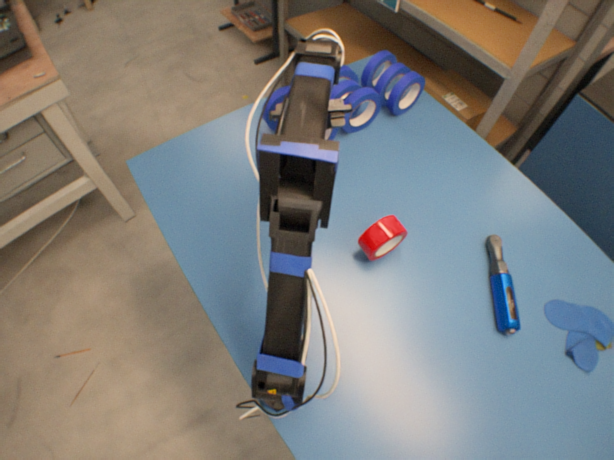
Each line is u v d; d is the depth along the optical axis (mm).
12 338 1306
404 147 869
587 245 747
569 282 698
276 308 438
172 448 1158
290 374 451
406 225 753
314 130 376
